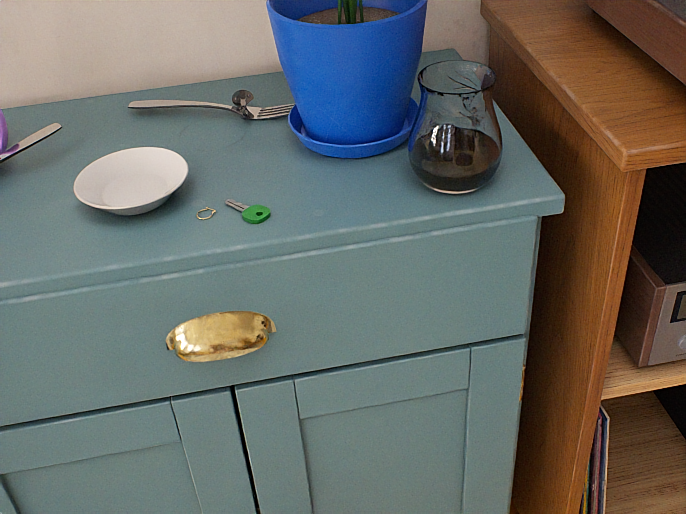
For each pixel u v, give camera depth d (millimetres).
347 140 805
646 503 1222
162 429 816
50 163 842
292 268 725
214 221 738
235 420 828
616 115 729
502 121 856
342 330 781
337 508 961
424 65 978
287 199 760
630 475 1263
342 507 962
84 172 776
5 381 741
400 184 769
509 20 920
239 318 743
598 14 917
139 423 805
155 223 741
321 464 907
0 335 709
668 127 706
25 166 840
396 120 810
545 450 1061
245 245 707
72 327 718
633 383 896
